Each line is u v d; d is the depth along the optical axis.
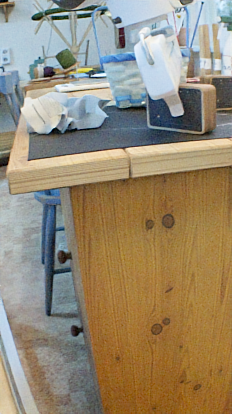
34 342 1.218
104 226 0.525
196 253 0.577
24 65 2.875
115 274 0.561
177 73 0.492
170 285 0.592
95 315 0.585
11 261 1.719
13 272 1.632
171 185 0.522
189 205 0.540
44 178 0.449
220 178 0.534
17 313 1.366
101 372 0.643
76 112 0.618
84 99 0.625
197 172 0.522
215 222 0.562
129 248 0.548
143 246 0.552
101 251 0.540
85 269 0.547
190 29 1.670
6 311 1.378
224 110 0.717
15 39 2.762
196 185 0.530
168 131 0.558
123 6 0.443
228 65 1.110
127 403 0.699
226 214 0.561
